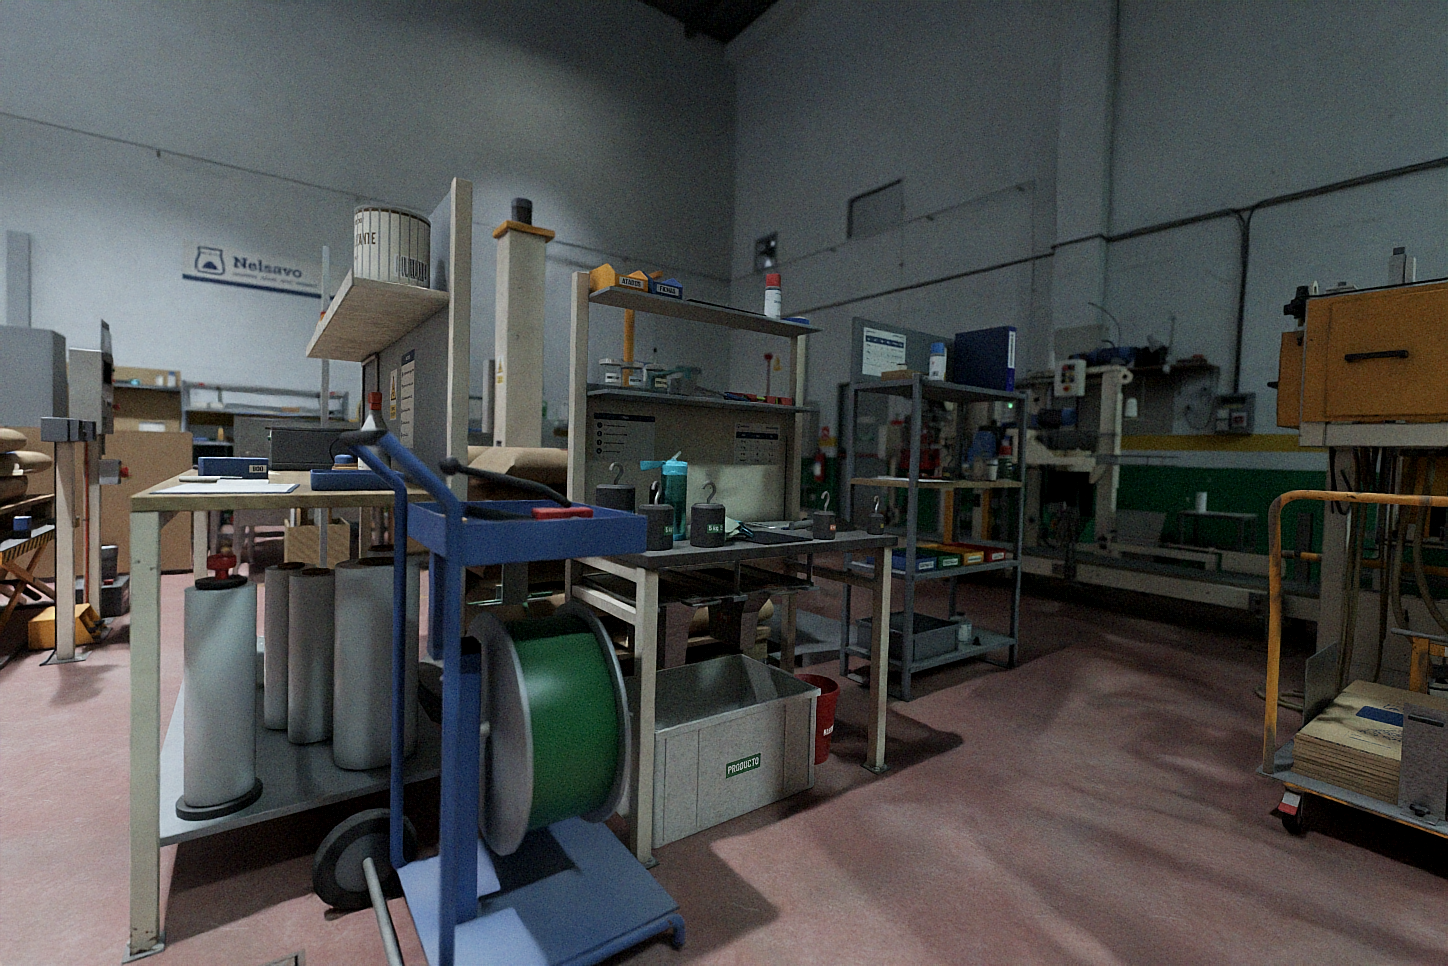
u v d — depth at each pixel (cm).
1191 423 593.3
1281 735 238.6
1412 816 157.2
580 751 115.1
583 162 989.7
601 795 121.5
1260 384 552.7
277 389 750.4
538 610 226.0
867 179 909.4
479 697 120.8
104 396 328.8
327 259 312.3
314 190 786.0
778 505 235.8
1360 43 503.9
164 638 314.7
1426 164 472.6
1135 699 271.0
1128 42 638.0
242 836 159.4
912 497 257.9
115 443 451.5
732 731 171.7
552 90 956.2
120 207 684.4
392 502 144.0
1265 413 549.9
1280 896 148.4
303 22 772.4
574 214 984.7
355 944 126.1
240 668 136.1
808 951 127.7
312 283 788.6
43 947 123.1
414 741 162.6
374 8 815.6
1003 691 275.8
